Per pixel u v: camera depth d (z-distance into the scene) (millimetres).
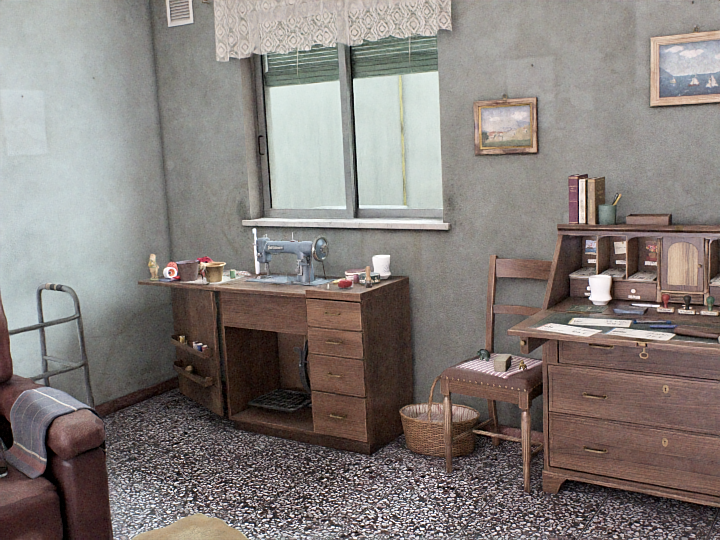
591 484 3357
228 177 4577
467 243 3842
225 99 4498
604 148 3428
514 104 3598
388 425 3878
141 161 4694
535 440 3803
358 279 3864
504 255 3750
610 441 3128
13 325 4044
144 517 3256
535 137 3563
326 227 4267
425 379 4089
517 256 3717
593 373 3118
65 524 2632
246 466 3722
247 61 4455
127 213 4624
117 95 4526
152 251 4796
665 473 3033
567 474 3246
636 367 3025
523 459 3288
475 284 3854
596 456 3168
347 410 3749
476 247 3820
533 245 3667
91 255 4425
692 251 3114
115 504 3389
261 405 4122
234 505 3324
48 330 4216
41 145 4132
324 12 3988
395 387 3919
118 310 4600
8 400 2923
